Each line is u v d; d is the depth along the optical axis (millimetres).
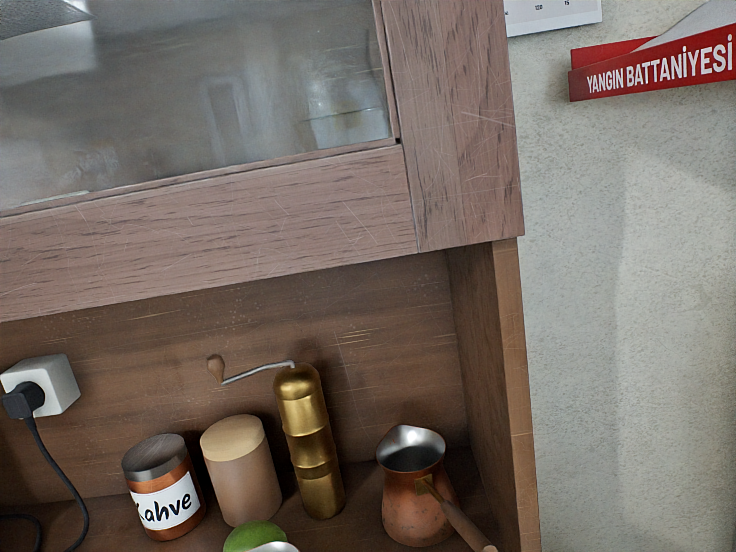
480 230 315
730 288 637
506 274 344
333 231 315
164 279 324
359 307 634
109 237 316
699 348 661
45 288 326
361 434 686
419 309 634
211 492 687
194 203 310
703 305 644
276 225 314
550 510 735
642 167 594
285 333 644
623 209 608
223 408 675
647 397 682
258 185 307
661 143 586
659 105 574
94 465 702
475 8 279
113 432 686
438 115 295
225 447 579
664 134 583
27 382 614
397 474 519
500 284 346
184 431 685
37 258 320
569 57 560
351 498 630
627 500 731
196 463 700
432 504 530
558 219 612
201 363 656
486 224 314
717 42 270
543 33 553
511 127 297
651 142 586
